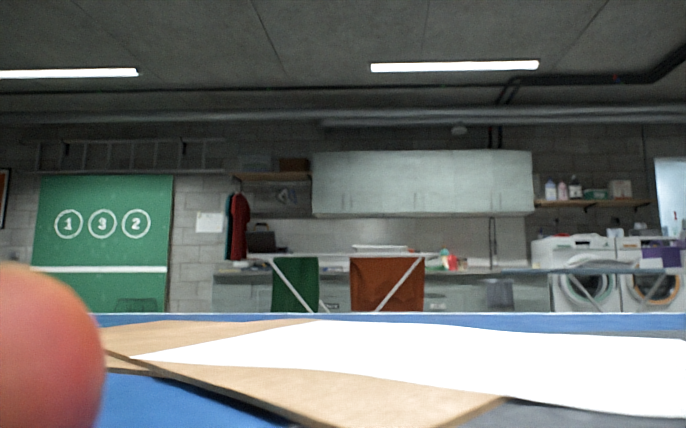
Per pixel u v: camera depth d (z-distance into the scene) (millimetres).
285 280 2319
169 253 4742
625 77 3911
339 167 4486
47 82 4144
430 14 3098
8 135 5026
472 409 181
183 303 4650
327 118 4441
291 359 272
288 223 4750
